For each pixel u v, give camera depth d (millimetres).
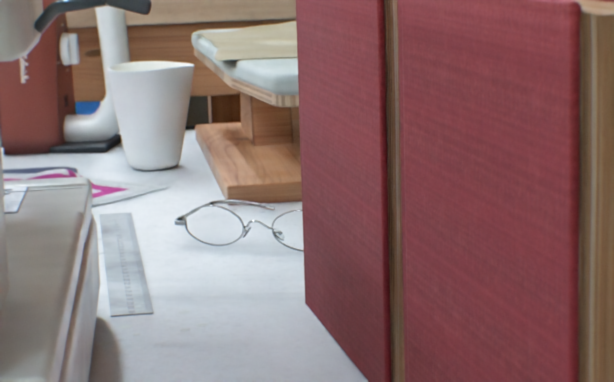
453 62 553
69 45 1491
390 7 656
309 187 833
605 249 457
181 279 941
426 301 610
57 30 1479
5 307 566
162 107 1332
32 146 1470
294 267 964
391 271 677
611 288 460
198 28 1684
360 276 720
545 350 478
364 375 726
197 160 1410
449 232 572
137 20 1656
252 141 1381
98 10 1475
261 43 1339
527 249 488
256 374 739
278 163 1273
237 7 1669
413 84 607
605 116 449
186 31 1683
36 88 1464
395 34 658
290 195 1183
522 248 493
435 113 580
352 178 723
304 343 791
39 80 1464
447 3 555
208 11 1665
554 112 457
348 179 732
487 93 517
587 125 448
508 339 513
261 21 1692
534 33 469
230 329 822
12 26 735
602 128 450
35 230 709
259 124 1378
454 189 562
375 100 667
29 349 509
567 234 453
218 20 1669
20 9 734
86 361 668
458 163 555
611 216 456
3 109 1464
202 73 1694
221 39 1383
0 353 505
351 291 743
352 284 739
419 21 593
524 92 481
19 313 557
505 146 503
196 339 805
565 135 449
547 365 478
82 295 680
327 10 755
